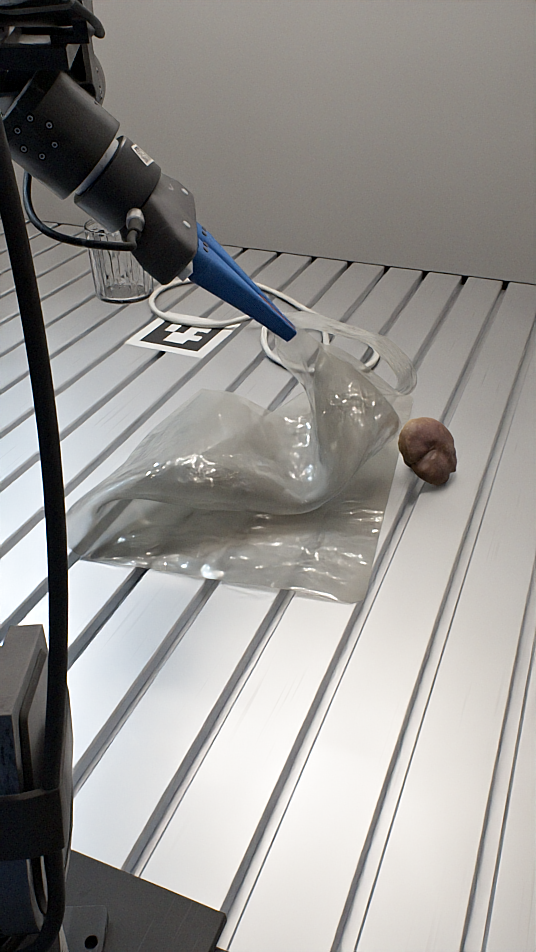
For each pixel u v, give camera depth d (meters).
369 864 0.407
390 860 0.396
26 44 0.442
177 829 0.410
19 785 0.216
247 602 0.549
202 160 1.130
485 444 0.718
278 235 1.145
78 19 0.436
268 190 1.116
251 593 0.556
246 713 0.471
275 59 1.023
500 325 0.937
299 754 0.461
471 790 0.428
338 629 0.527
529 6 0.894
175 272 0.493
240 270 0.559
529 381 0.819
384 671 0.497
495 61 0.933
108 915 0.348
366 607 0.562
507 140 0.970
